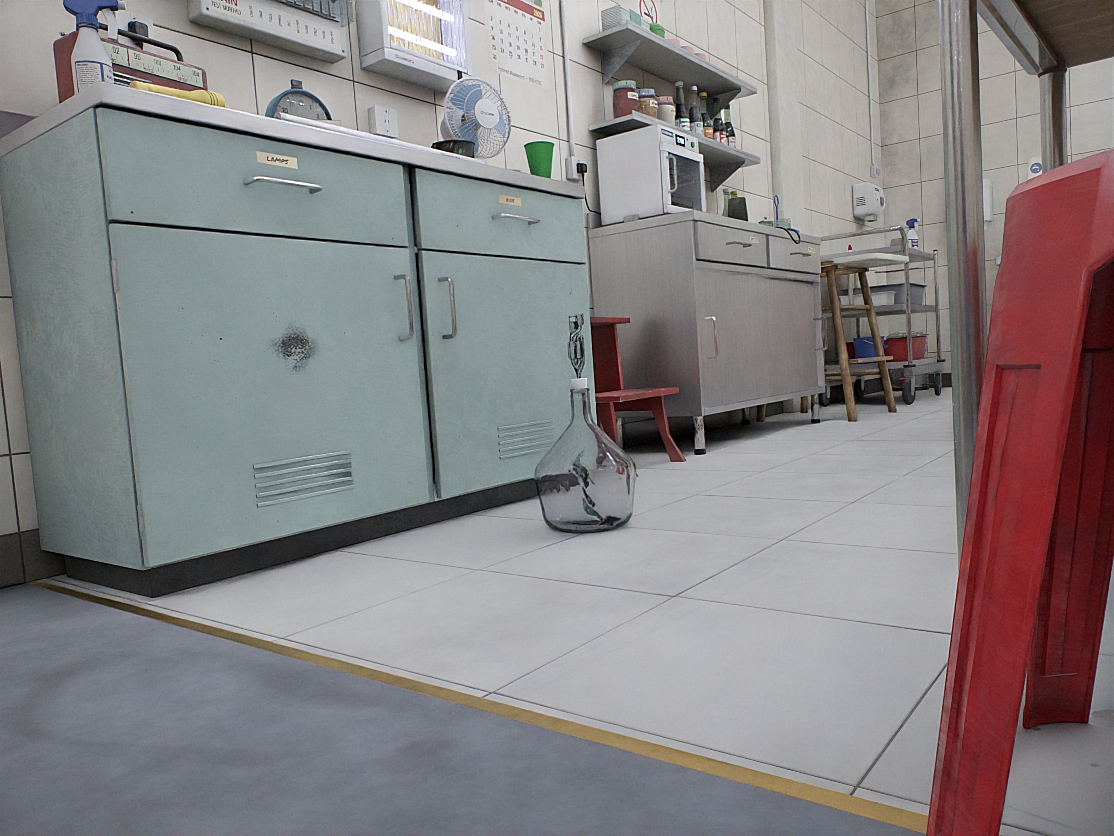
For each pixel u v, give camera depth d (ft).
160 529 4.514
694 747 2.458
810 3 16.164
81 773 2.561
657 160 9.654
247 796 2.347
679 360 9.549
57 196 4.678
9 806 2.384
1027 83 17.724
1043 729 2.421
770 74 14.426
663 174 9.631
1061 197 1.485
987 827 1.517
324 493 5.350
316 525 5.308
